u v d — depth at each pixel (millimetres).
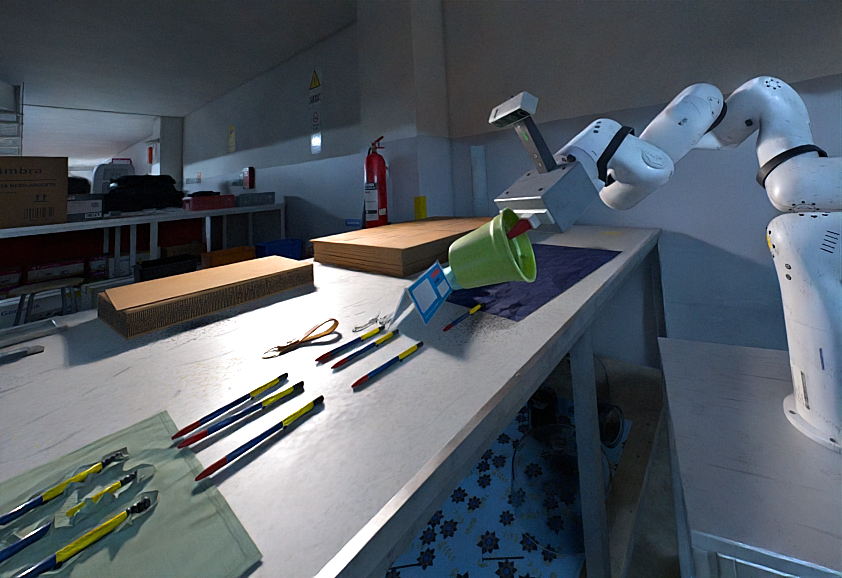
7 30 2902
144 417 439
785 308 509
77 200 2939
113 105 5369
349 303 817
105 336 712
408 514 300
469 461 394
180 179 6373
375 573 287
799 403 493
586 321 732
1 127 4762
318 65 3512
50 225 2429
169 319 741
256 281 889
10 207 2319
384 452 356
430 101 2280
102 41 3211
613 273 920
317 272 1140
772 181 568
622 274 940
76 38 3120
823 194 515
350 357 548
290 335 659
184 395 482
